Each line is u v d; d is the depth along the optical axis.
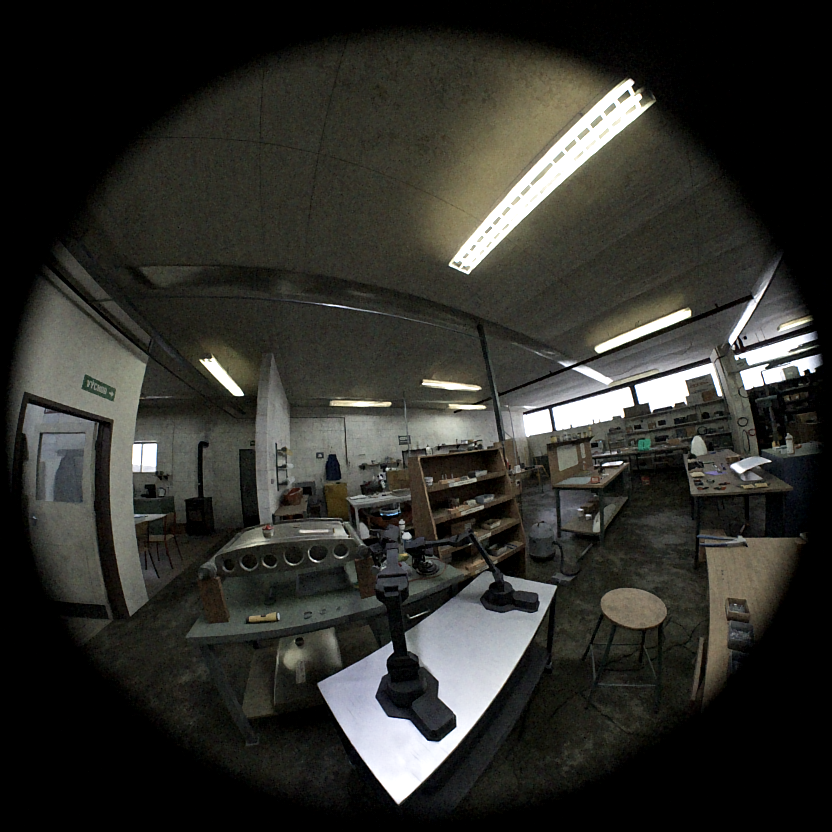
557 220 1.082
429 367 3.888
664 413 4.575
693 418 3.625
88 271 0.479
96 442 0.948
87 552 0.680
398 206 1.045
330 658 0.823
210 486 3.963
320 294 1.776
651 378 4.935
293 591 0.898
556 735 0.371
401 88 0.377
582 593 1.358
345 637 1.124
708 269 1.022
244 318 1.822
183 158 0.381
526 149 0.641
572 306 2.134
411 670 0.433
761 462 0.708
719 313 1.599
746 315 1.392
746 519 1.014
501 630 0.657
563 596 1.408
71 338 0.570
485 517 2.050
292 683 0.616
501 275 1.731
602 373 4.700
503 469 2.005
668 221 0.783
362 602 0.843
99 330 0.821
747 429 2.101
